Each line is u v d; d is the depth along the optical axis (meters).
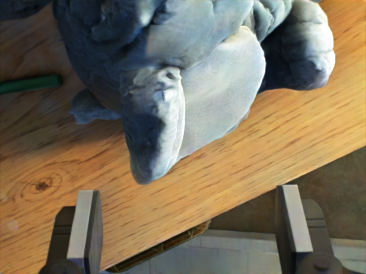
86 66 0.437
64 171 0.606
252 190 0.563
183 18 0.342
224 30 0.371
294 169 0.551
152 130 0.375
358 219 1.315
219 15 0.359
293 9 0.475
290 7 0.475
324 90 0.534
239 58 0.399
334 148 0.539
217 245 1.251
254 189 0.562
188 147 0.436
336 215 1.325
